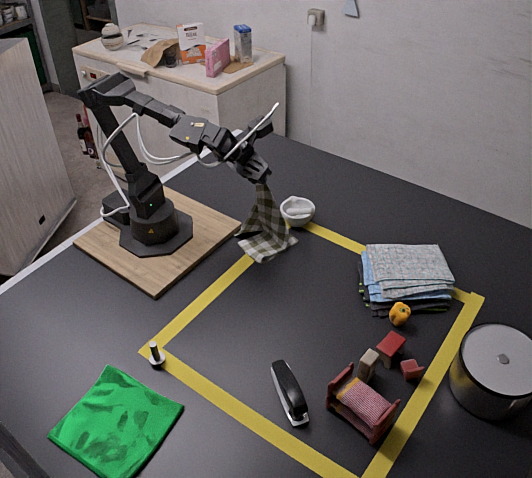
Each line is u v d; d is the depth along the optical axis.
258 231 1.350
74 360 1.022
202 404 0.945
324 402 0.947
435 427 0.897
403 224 1.368
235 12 2.475
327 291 1.176
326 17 2.175
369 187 1.508
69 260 1.266
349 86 2.315
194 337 1.073
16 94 2.017
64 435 0.876
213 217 1.372
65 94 4.047
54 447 0.865
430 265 1.151
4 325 1.093
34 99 2.155
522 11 1.644
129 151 1.179
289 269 1.235
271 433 0.897
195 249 1.270
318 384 0.979
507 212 2.155
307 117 2.585
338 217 1.395
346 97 2.362
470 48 1.852
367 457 0.856
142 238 1.260
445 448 0.862
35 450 0.858
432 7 1.852
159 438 0.876
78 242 1.296
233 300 1.157
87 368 1.007
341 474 0.832
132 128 2.584
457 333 1.070
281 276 1.217
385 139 2.359
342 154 2.580
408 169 2.373
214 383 0.982
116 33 2.475
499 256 1.262
